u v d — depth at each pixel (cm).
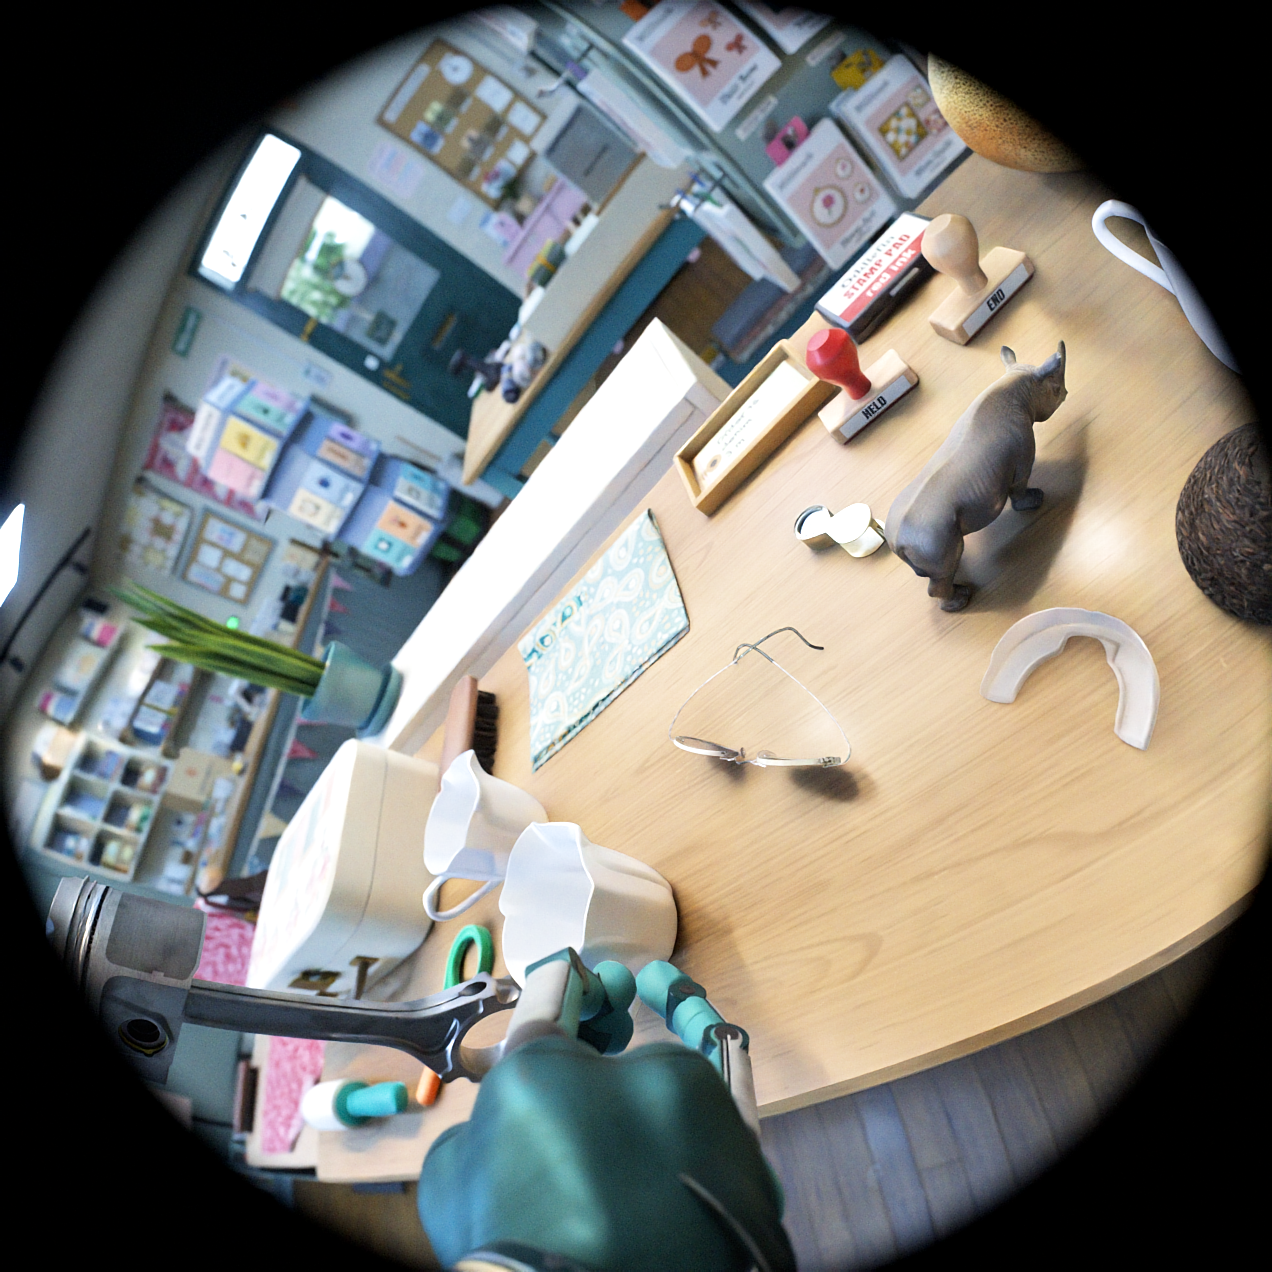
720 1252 10.4
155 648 72.0
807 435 41.0
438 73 255.9
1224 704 17.4
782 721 32.8
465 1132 13.3
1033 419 23.9
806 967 25.9
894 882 24.5
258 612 482.4
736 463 43.6
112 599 435.8
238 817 230.2
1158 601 20.4
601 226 132.7
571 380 159.8
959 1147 79.8
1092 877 18.9
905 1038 21.4
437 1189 12.5
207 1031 129.9
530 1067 13.5
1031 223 31.7
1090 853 19.2
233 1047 131.9
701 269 307.2
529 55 268.2
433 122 273.6
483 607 74.6
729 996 28.3
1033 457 23.7
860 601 31.9
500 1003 33.8
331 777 63.8
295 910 55.7
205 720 438.5
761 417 45.0
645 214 132.2
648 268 142.2
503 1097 12.8
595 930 27.2
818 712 31.2
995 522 27.3
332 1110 47.5
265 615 323.1
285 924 57.0
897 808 25.8
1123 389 24.2
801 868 28.2
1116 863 18.4
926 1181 80.5
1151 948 16.5
